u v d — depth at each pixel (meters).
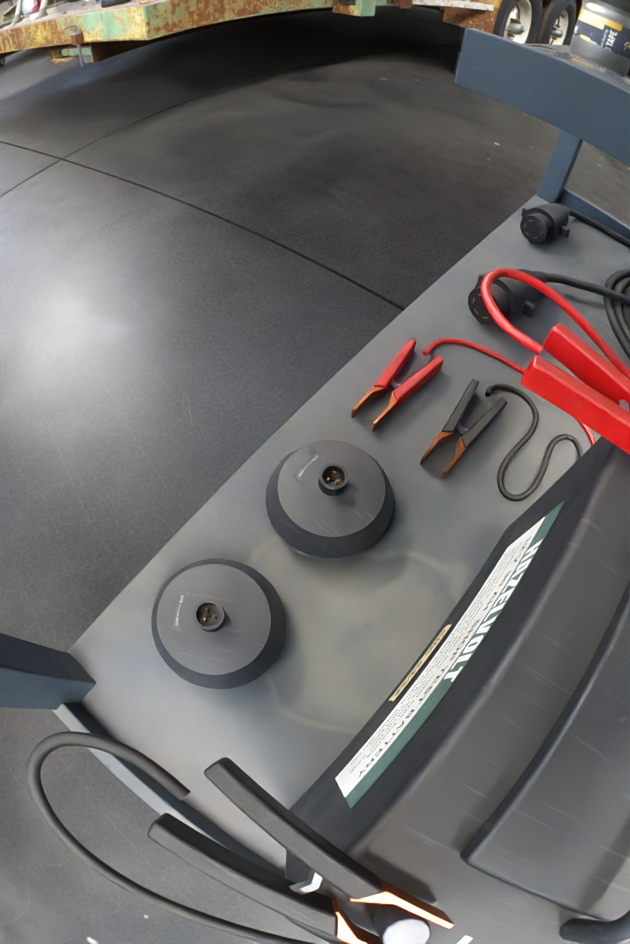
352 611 0.375
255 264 0.885
